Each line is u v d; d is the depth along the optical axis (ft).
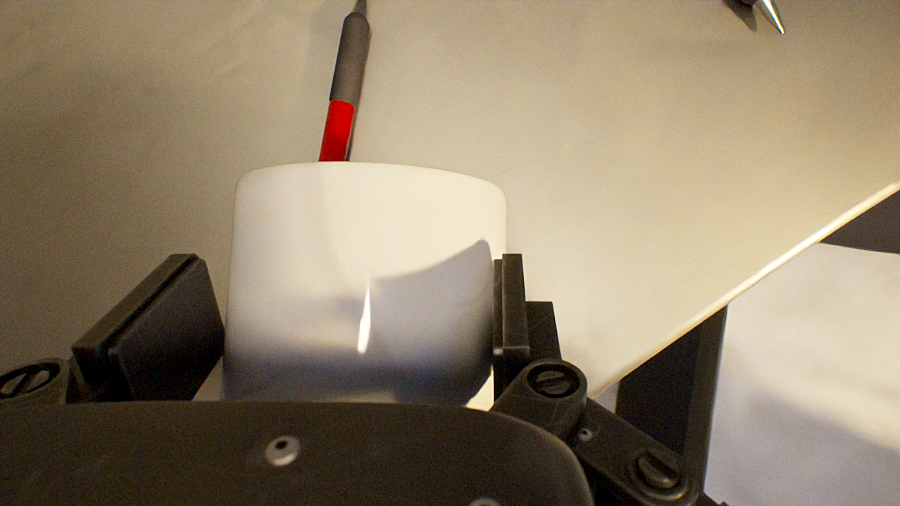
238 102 0.749
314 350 0.434
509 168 0.700
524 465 0.234
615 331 0.664
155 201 0.746
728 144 0.674
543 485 0.227
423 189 0.458
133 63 0.771
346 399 0.428
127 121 0.763
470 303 0.475
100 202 0.754
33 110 0.778
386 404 0.263
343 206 0.444
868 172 0.655
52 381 0.361
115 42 0.777
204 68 0.760
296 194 0.453
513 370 0.367
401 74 0.729
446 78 0.722
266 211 0.465
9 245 0.759
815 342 1.217
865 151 0.658
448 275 0.462
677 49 0.694
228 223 0.732
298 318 0.440
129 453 0.245
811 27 0.680
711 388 1.245
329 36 0.746
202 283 0.488
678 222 0.670
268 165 0.735
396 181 0.451
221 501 0.221
